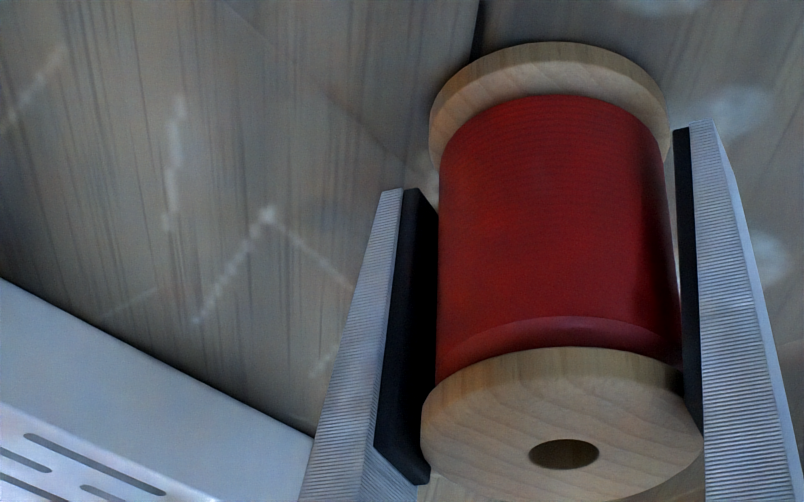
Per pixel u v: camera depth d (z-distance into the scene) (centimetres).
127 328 18.5
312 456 11.6
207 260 16.8
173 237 16.4
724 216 11.1
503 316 11.1
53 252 16.8
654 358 11.2
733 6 12.4
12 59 13.5
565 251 11.3
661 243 11.9
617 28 12.8
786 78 13.3
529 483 12.0
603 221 11.5
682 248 11.2
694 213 11.3
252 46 13.3
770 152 14.3
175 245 16.5
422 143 14.6
